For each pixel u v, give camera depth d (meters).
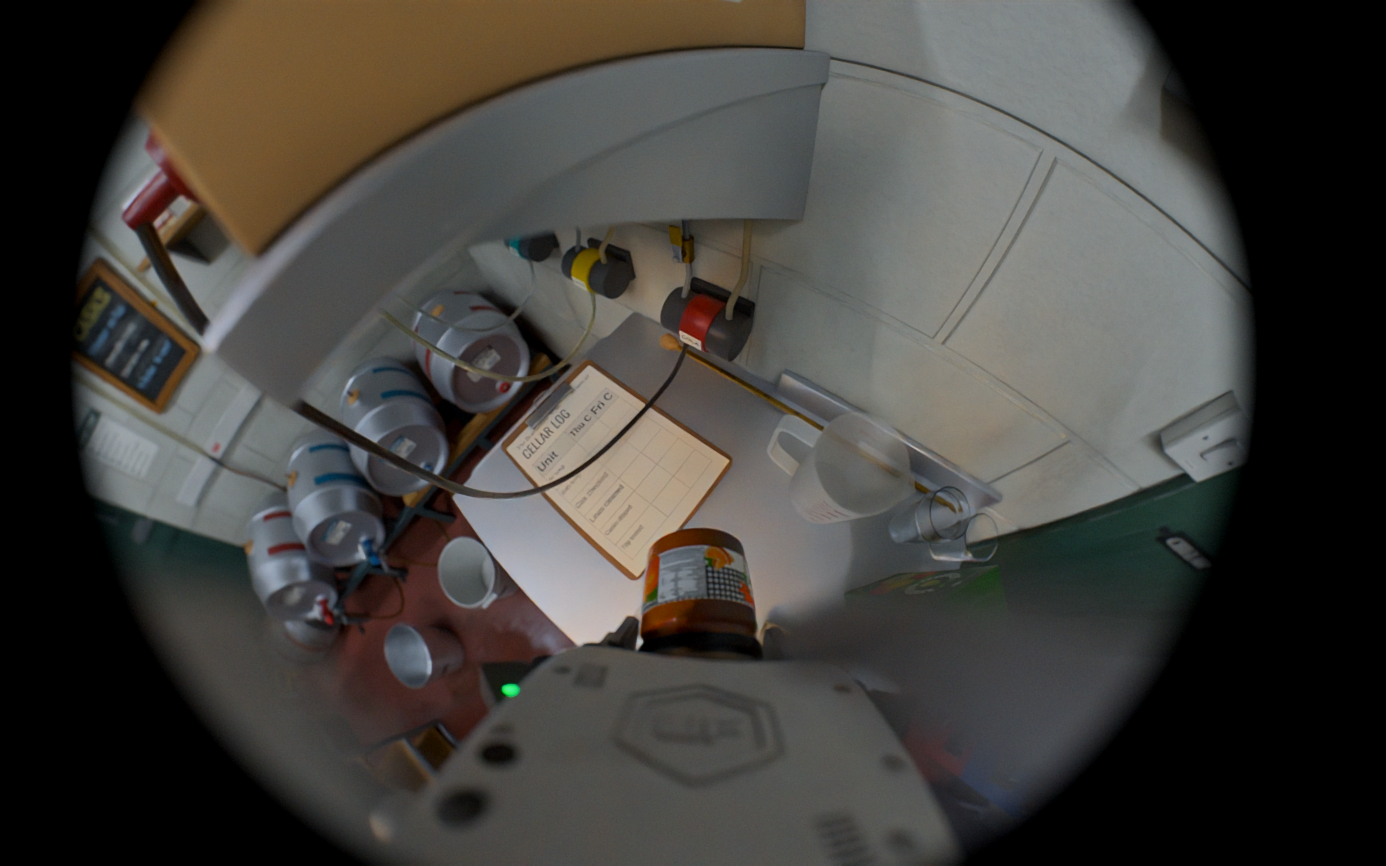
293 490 0.624
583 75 0.057
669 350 0.568
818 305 0.345
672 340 0.558
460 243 0.063
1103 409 0.126
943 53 0.097
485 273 1.324
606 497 0.436
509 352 1.128
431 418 0.965
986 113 0.106
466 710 0.700
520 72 0.058
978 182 0.142
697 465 0.451
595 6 0.057
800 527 0.382
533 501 0.444
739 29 0.099
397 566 1.102
